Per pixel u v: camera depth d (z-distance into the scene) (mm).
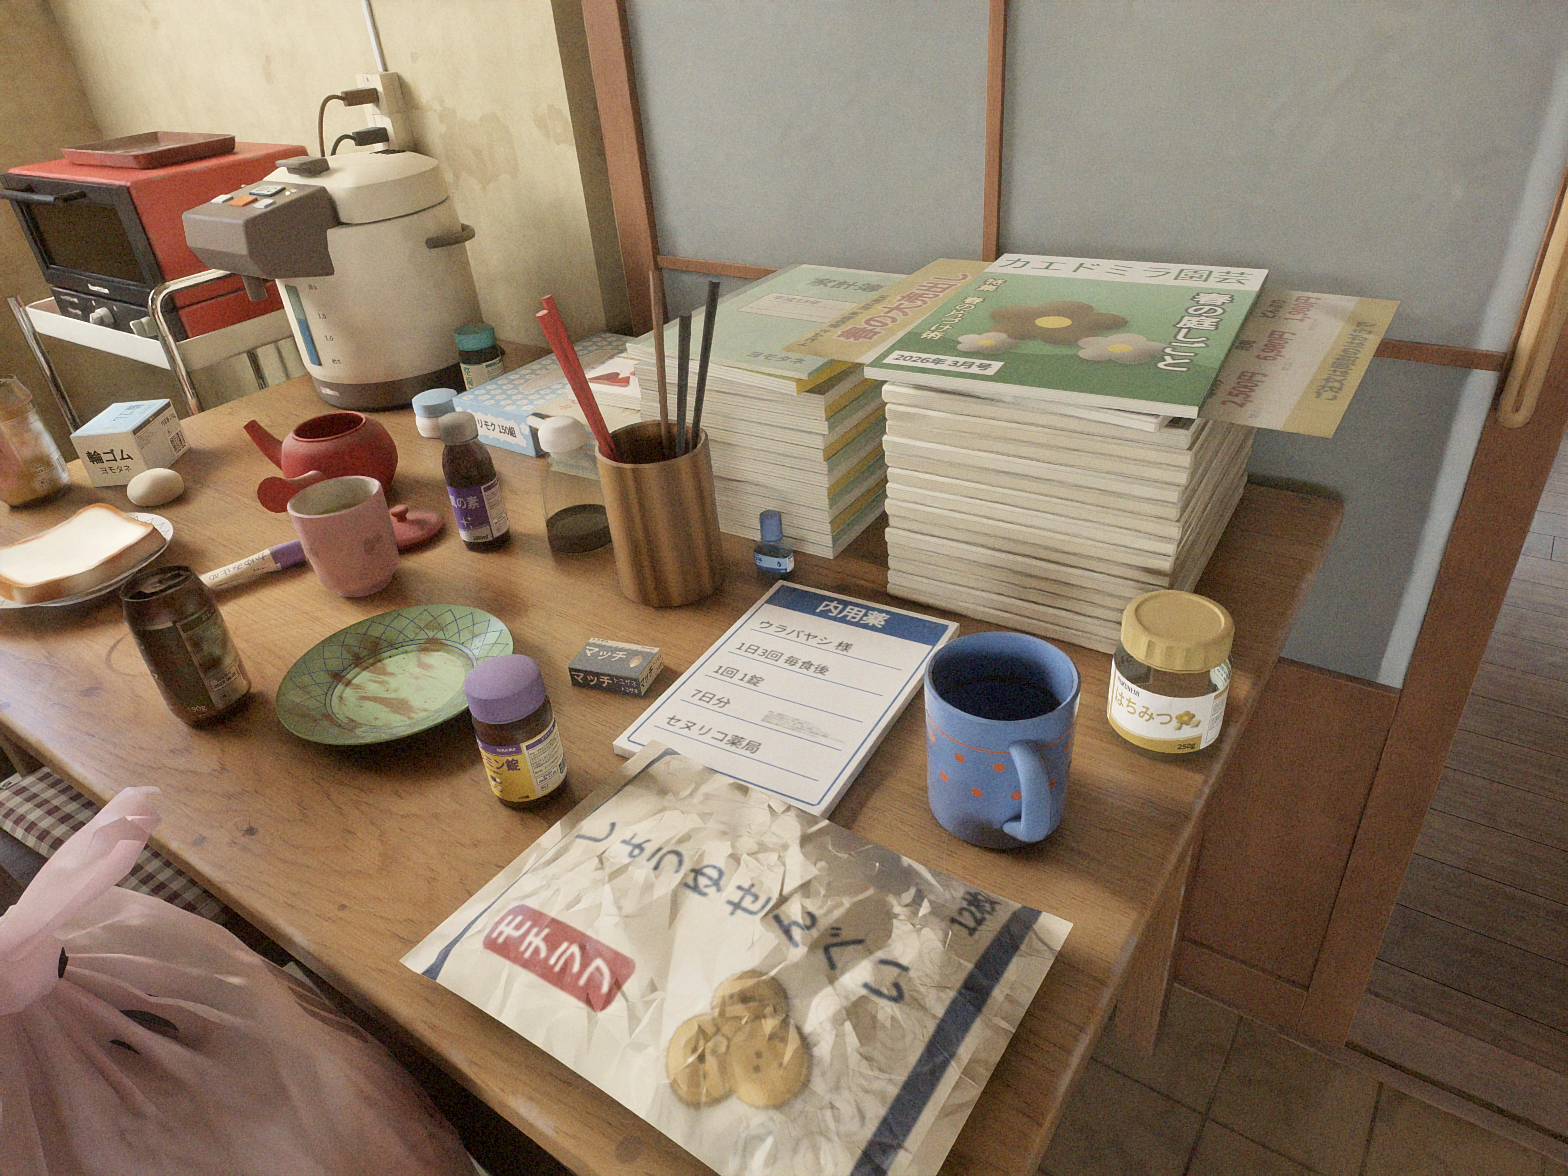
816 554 844
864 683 682
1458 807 1483
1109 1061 1194
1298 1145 1098
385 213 1093
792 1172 392
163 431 1095
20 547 893
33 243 1414
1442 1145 1087
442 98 1263
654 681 715
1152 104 831
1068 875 544
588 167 1201
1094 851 557
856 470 839
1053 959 478
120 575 865
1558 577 1949
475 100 1233
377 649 754
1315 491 904
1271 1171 1078
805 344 744
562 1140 444
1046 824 503
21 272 1736
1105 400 606
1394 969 1268
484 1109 717
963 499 705
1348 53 741
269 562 873
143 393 1942
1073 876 543
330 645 746
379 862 588
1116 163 868
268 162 1337
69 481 1058
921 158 965
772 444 808
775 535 796
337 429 1019
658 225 1188
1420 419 829
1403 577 896
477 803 624
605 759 649
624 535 769
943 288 833
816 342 746
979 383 640
